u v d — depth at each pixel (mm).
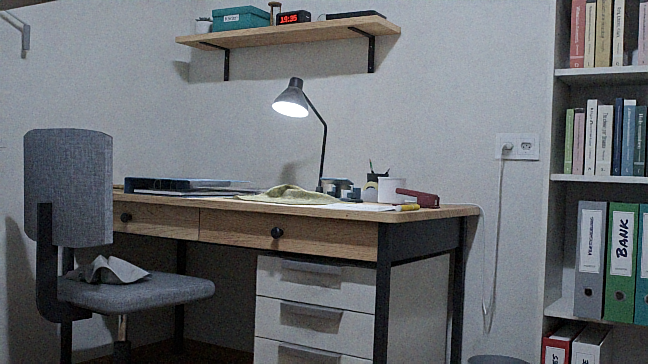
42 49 2295
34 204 1875
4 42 2169
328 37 2484
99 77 2514
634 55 1949
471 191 2233
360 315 1764
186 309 2922
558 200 1948
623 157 1774
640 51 1749
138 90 2687
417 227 1862
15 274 2240
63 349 2351
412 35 2354
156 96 2774
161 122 2805
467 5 2246
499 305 2177
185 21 2904
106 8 2527
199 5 2900
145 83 2718
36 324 2317
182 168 2927
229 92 2803
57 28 2343
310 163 2580
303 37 2502
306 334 1855
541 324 1833
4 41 2169
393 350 1823
